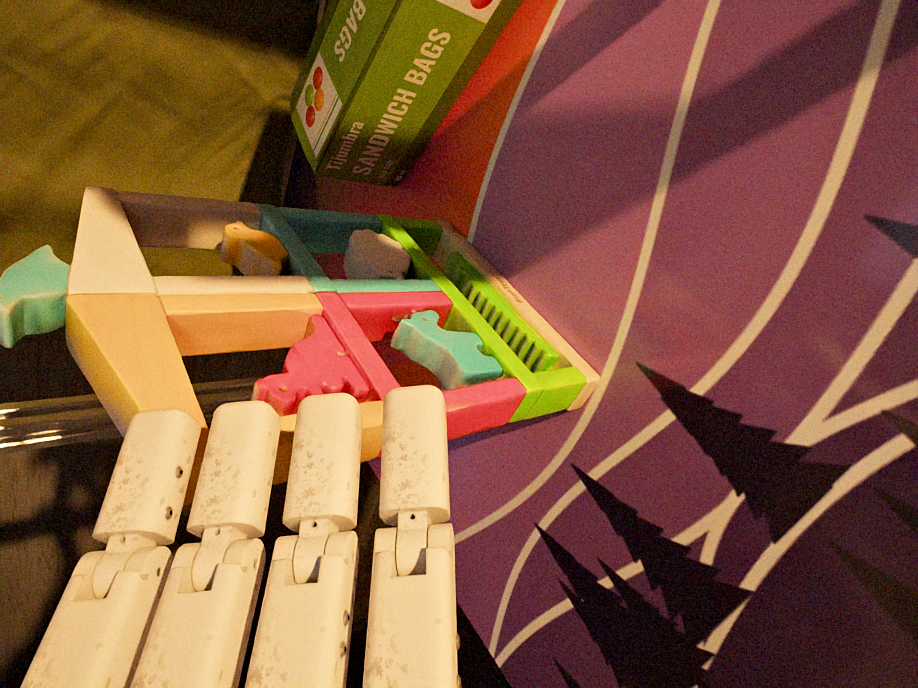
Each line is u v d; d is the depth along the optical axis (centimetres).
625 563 25.2
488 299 27.7
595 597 26.6
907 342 17.0
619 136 23.9
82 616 9.8
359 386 18.6
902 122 16.7
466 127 31.2
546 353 25.6
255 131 46.2
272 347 20.8
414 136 32.7
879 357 17.5
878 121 17.1
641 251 23.5
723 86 20.5
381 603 9.5
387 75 28.2
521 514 30.0
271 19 41.4
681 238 22.1
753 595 21.0
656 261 23.0
